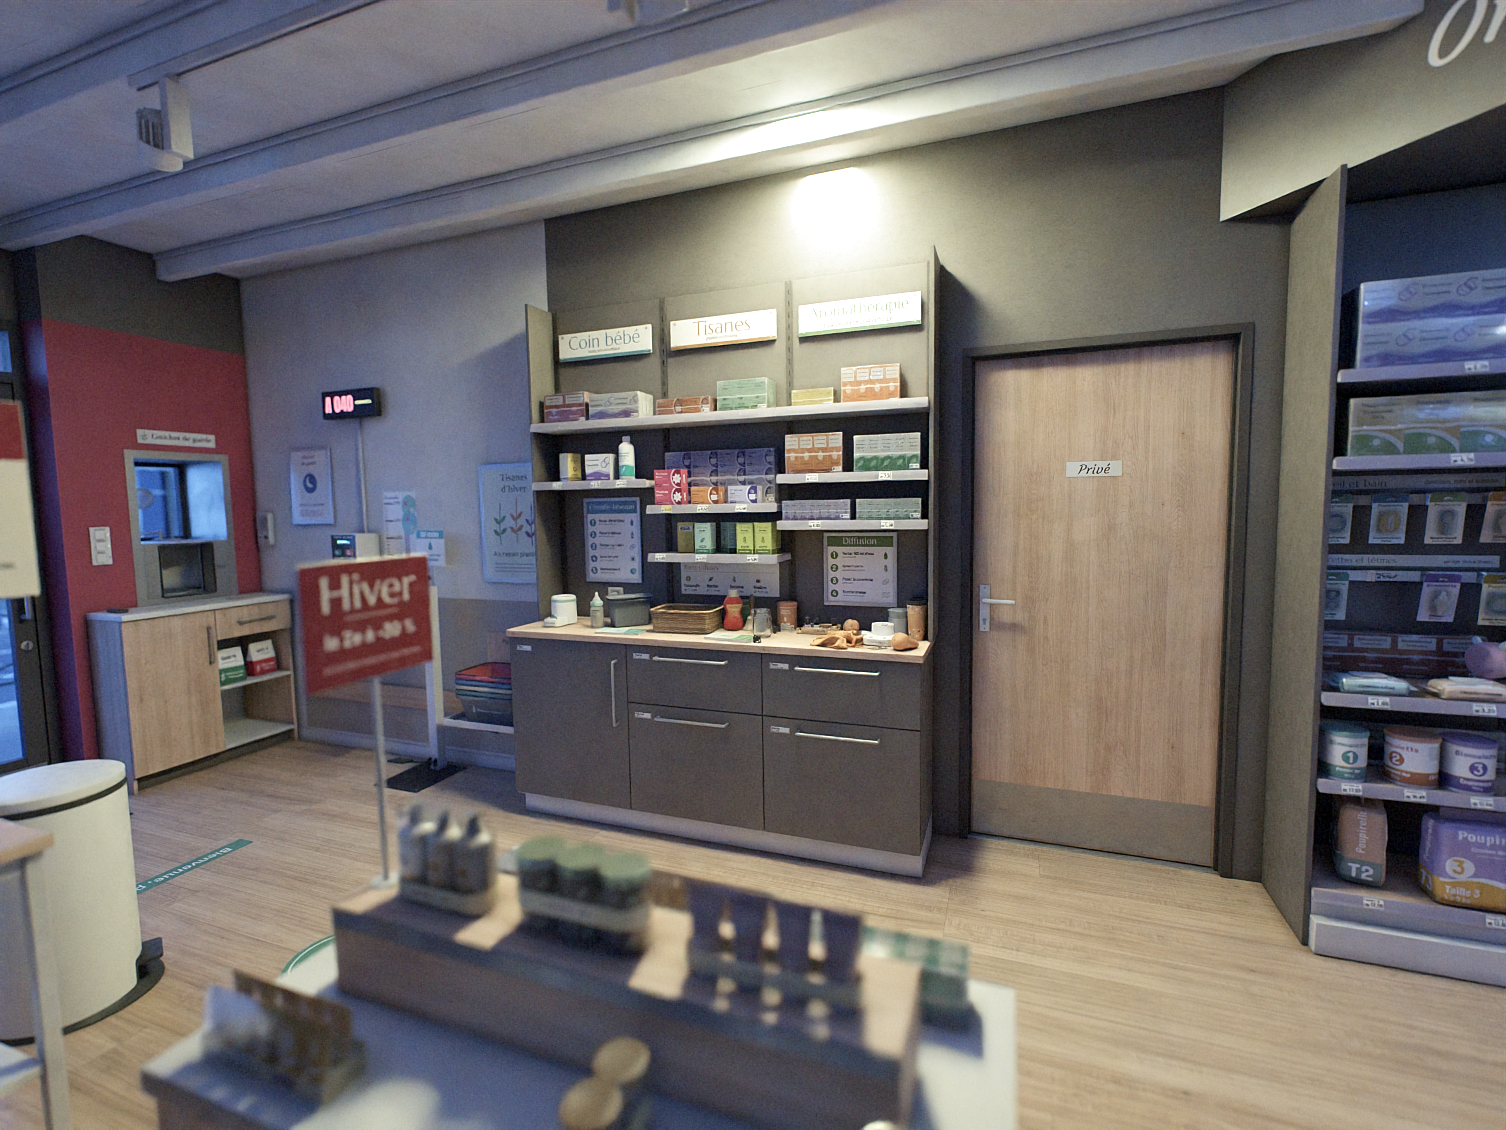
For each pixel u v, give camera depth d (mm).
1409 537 2351
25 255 3453
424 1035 1245
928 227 2848
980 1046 1198
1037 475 2831
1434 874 2130
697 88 2423
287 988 1193
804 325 3008
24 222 3326
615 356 3383
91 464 3639
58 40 2122
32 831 1506
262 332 4286
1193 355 2604
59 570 3572
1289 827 2359
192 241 3710
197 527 4364
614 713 3002
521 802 3444
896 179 2878
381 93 2420
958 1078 1133
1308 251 2269
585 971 1142
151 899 2635
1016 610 2902
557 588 3561
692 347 3204
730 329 3130
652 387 3325
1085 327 2674
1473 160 2064
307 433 4218
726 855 2890
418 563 1488
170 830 3205
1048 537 2835
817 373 3033
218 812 3389
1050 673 2875
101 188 3080
